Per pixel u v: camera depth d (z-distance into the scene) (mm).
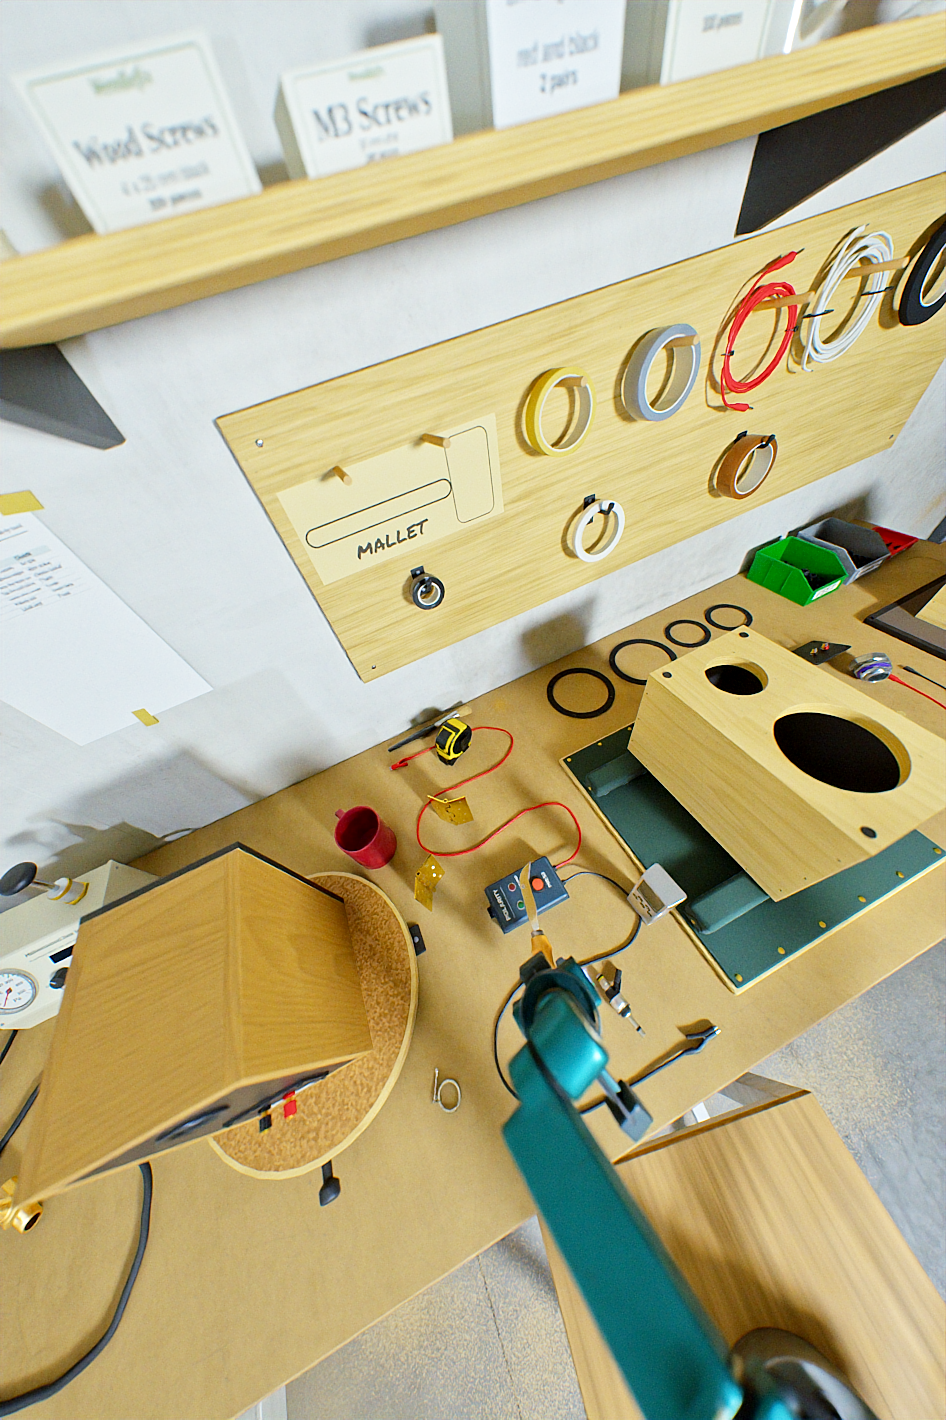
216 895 377
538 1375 795
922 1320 369
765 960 492
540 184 252
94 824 695
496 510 580
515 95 245
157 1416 377
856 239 528
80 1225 471
